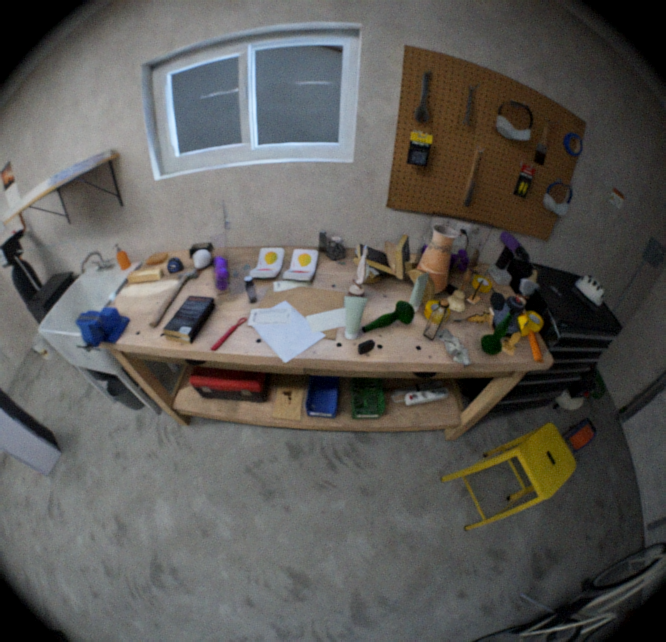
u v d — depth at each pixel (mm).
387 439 1432
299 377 1407
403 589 811
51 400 1279
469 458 1326
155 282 950
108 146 662
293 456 1341
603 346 880
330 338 765
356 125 749
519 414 1516
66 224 906
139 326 768
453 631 566
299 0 334
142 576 667
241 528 1022
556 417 1467
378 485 1239
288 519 1088
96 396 1419
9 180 475
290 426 1284
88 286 1112
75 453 1064
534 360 732
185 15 290
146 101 577
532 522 966
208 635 510
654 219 650
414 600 756
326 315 829
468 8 281
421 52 483
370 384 1397
